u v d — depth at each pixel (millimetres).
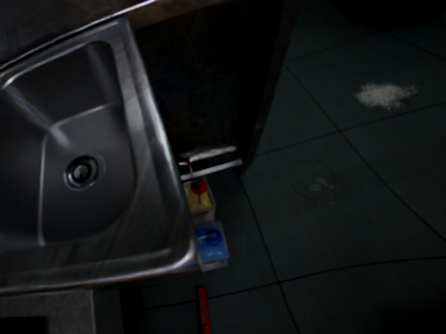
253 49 495
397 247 700
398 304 642
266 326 716
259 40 481
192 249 150
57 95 398
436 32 1016
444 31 1007
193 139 795
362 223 759
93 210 334
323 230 793
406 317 627
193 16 416
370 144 873
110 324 687
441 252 669
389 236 718
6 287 178
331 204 823
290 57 1228
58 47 348
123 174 346
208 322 737
